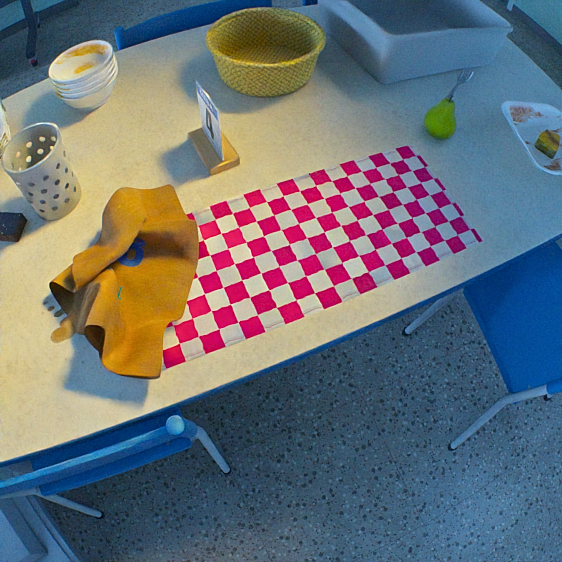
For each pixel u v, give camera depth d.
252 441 1.151
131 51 0.906
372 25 0.735
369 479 1.104
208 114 0.676
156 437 0.514
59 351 0.591
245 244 0.670
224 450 1.139
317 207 0.702
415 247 0.671
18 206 0.707
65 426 0.543
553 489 1.051
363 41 0.807
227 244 0.670
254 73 0.756
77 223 0.688
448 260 0.663
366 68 0.857
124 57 0.896
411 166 0.746
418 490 1.085
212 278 0.644
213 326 0.611
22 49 2.034
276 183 0.722
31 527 0.878
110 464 0.763
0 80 1.900
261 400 1.202
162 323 0.578
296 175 0.732
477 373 1.233
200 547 1.017
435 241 0.677
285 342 0.603
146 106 0.812
